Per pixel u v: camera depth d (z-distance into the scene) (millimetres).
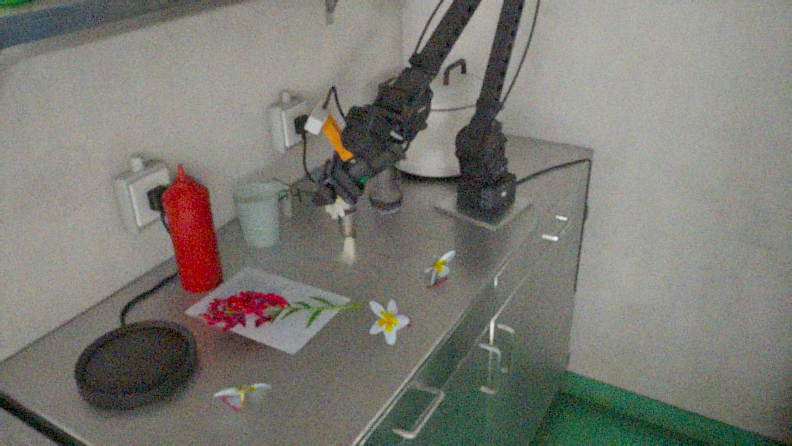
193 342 1033
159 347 1033
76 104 1062
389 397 943
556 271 1657
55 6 747
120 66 1117
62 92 1036
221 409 932
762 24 1421
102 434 896
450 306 1132
